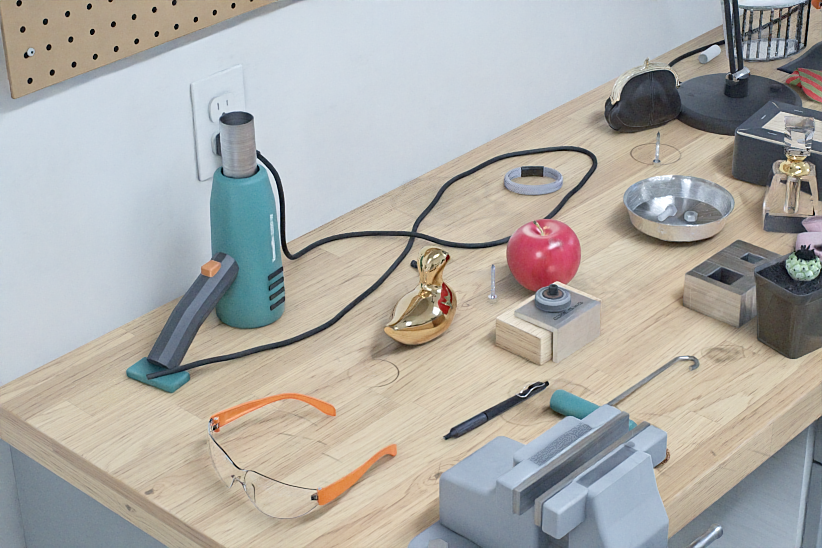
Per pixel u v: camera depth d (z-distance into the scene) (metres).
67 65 1.616
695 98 2.218
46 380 1.699
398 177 2.078
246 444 1.598
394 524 1.490
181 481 1.550
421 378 1.690
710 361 1.708
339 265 1.891
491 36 2.123
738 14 2.185
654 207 1.972
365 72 1.969
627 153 2.124
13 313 1.696
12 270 1.677
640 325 1.770
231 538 1.477
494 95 2.168
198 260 1.867
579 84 2.302
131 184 1.756
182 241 1.839
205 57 1.775
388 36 1.979
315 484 1.542
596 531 1.328
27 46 1.574
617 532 1.335
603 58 2.324
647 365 1.704
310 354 1.732
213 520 1.499
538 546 1.389
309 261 1.900
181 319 1.694
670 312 1.791
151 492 1.536
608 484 1.328
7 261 1.669
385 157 2.047
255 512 1.508
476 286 1.845
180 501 1.524
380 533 1.479
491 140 2.164
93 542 1.680
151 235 1.801
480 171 2.088
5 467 1.756
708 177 2.063
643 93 2.150
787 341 1.700
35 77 1.593
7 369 1.714
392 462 1.569
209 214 1.856
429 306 1.732
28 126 1.633
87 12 1.613
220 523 1.495
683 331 1.758
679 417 1.624
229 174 1.709
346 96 1.959
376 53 1.973
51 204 1.686
